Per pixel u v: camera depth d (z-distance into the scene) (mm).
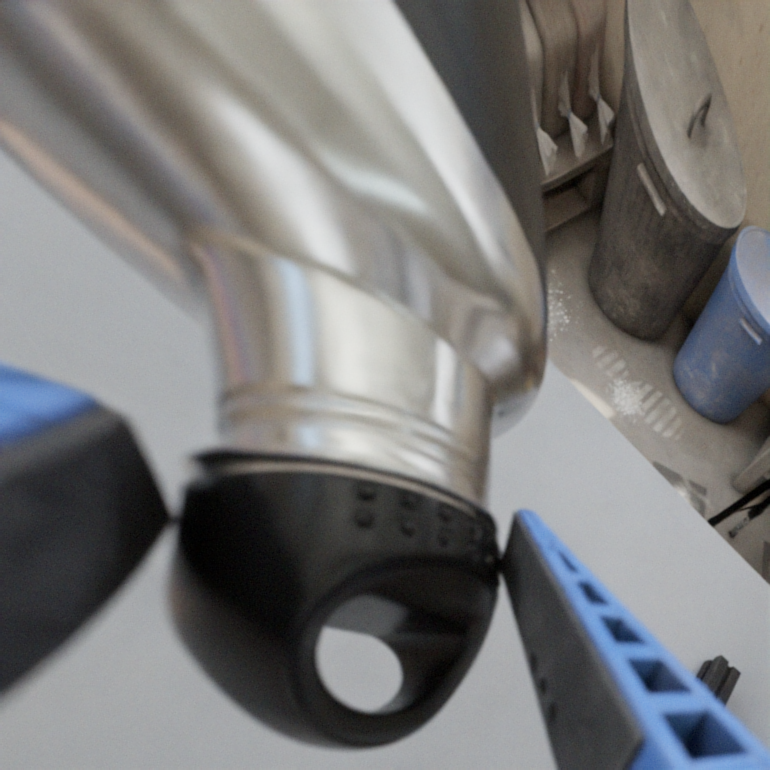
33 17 79
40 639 60
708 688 563
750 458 2076
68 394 71
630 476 663
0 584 56
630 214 1589
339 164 80
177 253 88
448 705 442
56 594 61
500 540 525
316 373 80
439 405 89
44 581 59
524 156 110
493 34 106
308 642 72
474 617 98
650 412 1818
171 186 83
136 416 411
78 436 66
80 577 63
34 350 408
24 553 58
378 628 99
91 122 82
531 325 103
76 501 63
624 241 1643
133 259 96
